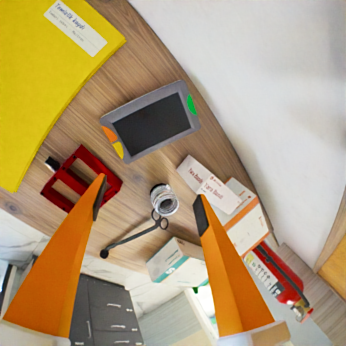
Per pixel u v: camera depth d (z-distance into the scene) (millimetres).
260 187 421
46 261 54
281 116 157
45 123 204
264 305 66
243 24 100
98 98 227
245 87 171
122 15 180
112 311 1463
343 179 129
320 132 122
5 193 220
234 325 60
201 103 293
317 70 82
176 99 247
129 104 230
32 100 181
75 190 253
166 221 392
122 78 227
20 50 142
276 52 100
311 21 59
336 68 68
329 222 206
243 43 119
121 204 325
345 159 112
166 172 331
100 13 168
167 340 2240
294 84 111
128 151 269
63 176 236
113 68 215
